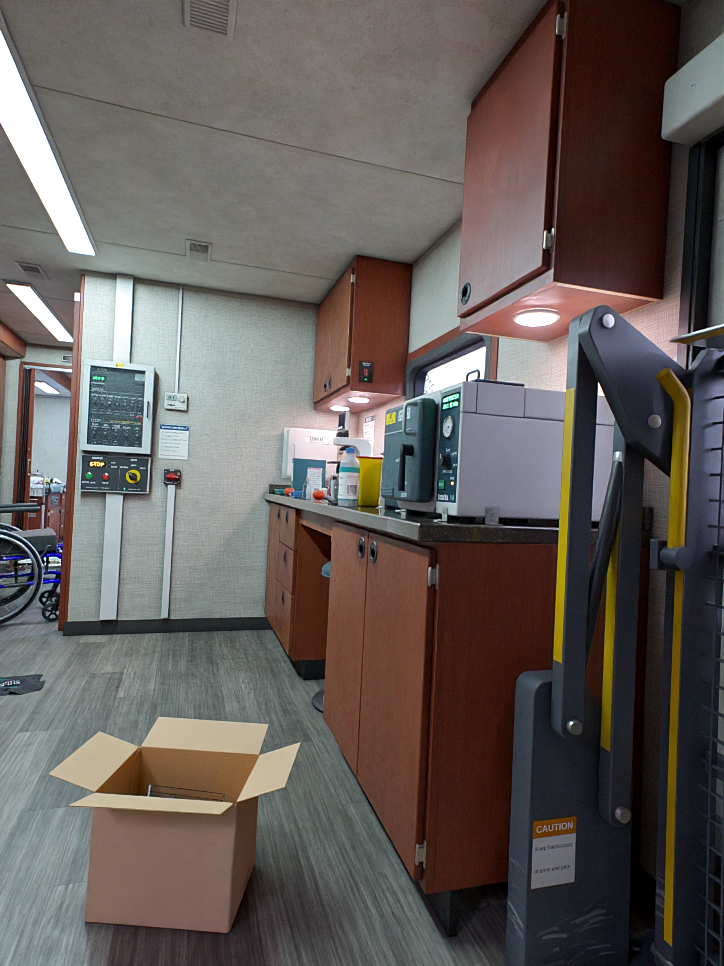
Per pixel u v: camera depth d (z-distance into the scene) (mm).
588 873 1188
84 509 3446
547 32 1376
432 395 1476
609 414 1430
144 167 2266
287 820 1666
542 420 1376
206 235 2857
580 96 1347
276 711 2439
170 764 1490
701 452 1120
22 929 1245
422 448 1418
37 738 2108
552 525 1423
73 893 1351
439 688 1258
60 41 1643
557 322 1644
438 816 1259
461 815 1275
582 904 1184
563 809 1170
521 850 1168
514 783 1200
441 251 2726
